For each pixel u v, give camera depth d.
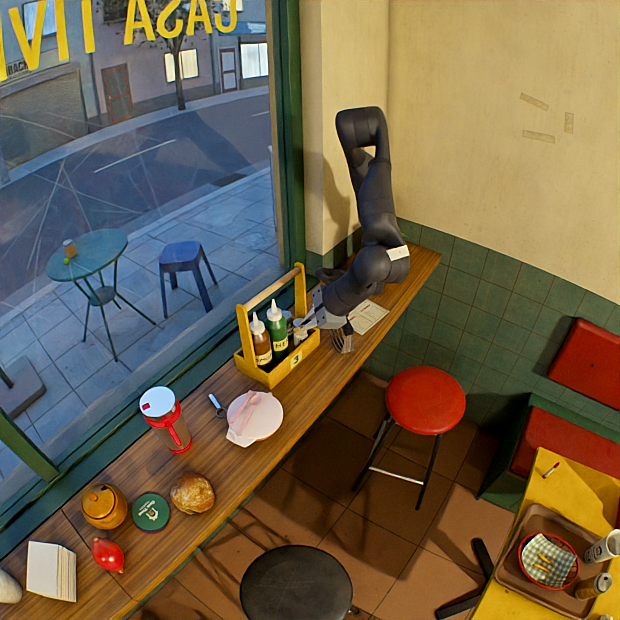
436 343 1.769
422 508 1.534
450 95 1.086
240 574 1.311
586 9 0.578
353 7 0.854
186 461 0.808
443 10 0.891
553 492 0.842
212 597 1.213
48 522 0.631
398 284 1.323
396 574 1.286
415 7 0.939
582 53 0.691
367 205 0.682
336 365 1.040
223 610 1.166
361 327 1.152
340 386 0.997
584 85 0.754
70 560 0.549
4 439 0.576
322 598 0.749
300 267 0.966
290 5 0.758
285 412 0.922
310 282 1.344
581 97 0.786
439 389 1.284
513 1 0.725
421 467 1.712
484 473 1.637
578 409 1.383
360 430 1.913
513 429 1.540
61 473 0.736
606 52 0.628
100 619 0.471
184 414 0.915
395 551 1.377
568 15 0.636
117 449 0.821
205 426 0.888
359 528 1.484
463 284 1.499
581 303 1.165
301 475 1.719
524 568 0.668
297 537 1.461
